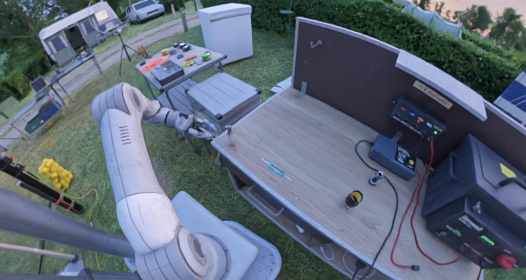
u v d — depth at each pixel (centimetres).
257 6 302.5
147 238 18.1
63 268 65.5
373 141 58.5
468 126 31.2
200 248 24.5
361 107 60.7
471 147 26.8
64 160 139.6
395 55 40.0
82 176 127.1
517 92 68.9
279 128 63.7
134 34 570.3
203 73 238.2
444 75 30.9
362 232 38.5
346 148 56.9
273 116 67.9
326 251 70.5
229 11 188.0
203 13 195.7
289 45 298.8
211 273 25.7
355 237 37.9
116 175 19.8
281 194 47.5
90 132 171.4
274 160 54.9
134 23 907.7
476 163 23.3
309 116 67.6
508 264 13.1
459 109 31.8
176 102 148.4
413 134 49.3
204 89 97.7
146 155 25.0
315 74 66.9
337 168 52.1
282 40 312.0
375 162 52.6
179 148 150.7
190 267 19.4
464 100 25.6
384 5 161.4
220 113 83.1
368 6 176.7
